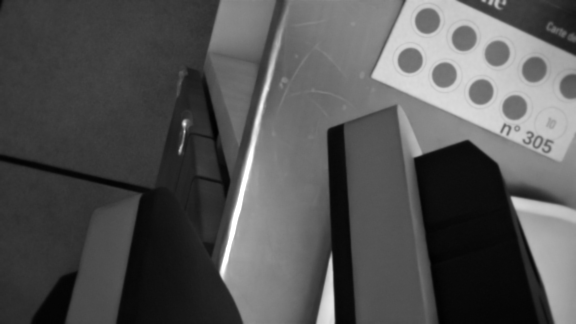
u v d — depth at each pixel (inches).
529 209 18.34
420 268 3.47
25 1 51.79
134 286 3.94
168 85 52.98
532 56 18.65
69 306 4.00
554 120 18.86
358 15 18.38
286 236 18.89
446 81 18.60
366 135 4.12
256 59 47.99
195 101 38.35
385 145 4.03
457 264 3.64
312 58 18.44
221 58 46.05
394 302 3.36
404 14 18.36
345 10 18.35
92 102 52.81
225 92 35.06
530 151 19.00
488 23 18.50
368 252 3.59
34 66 52.31
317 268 19.03
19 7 51.82
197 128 32.75
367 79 18.57
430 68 18.54
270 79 18.45
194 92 40.64
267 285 19.00
